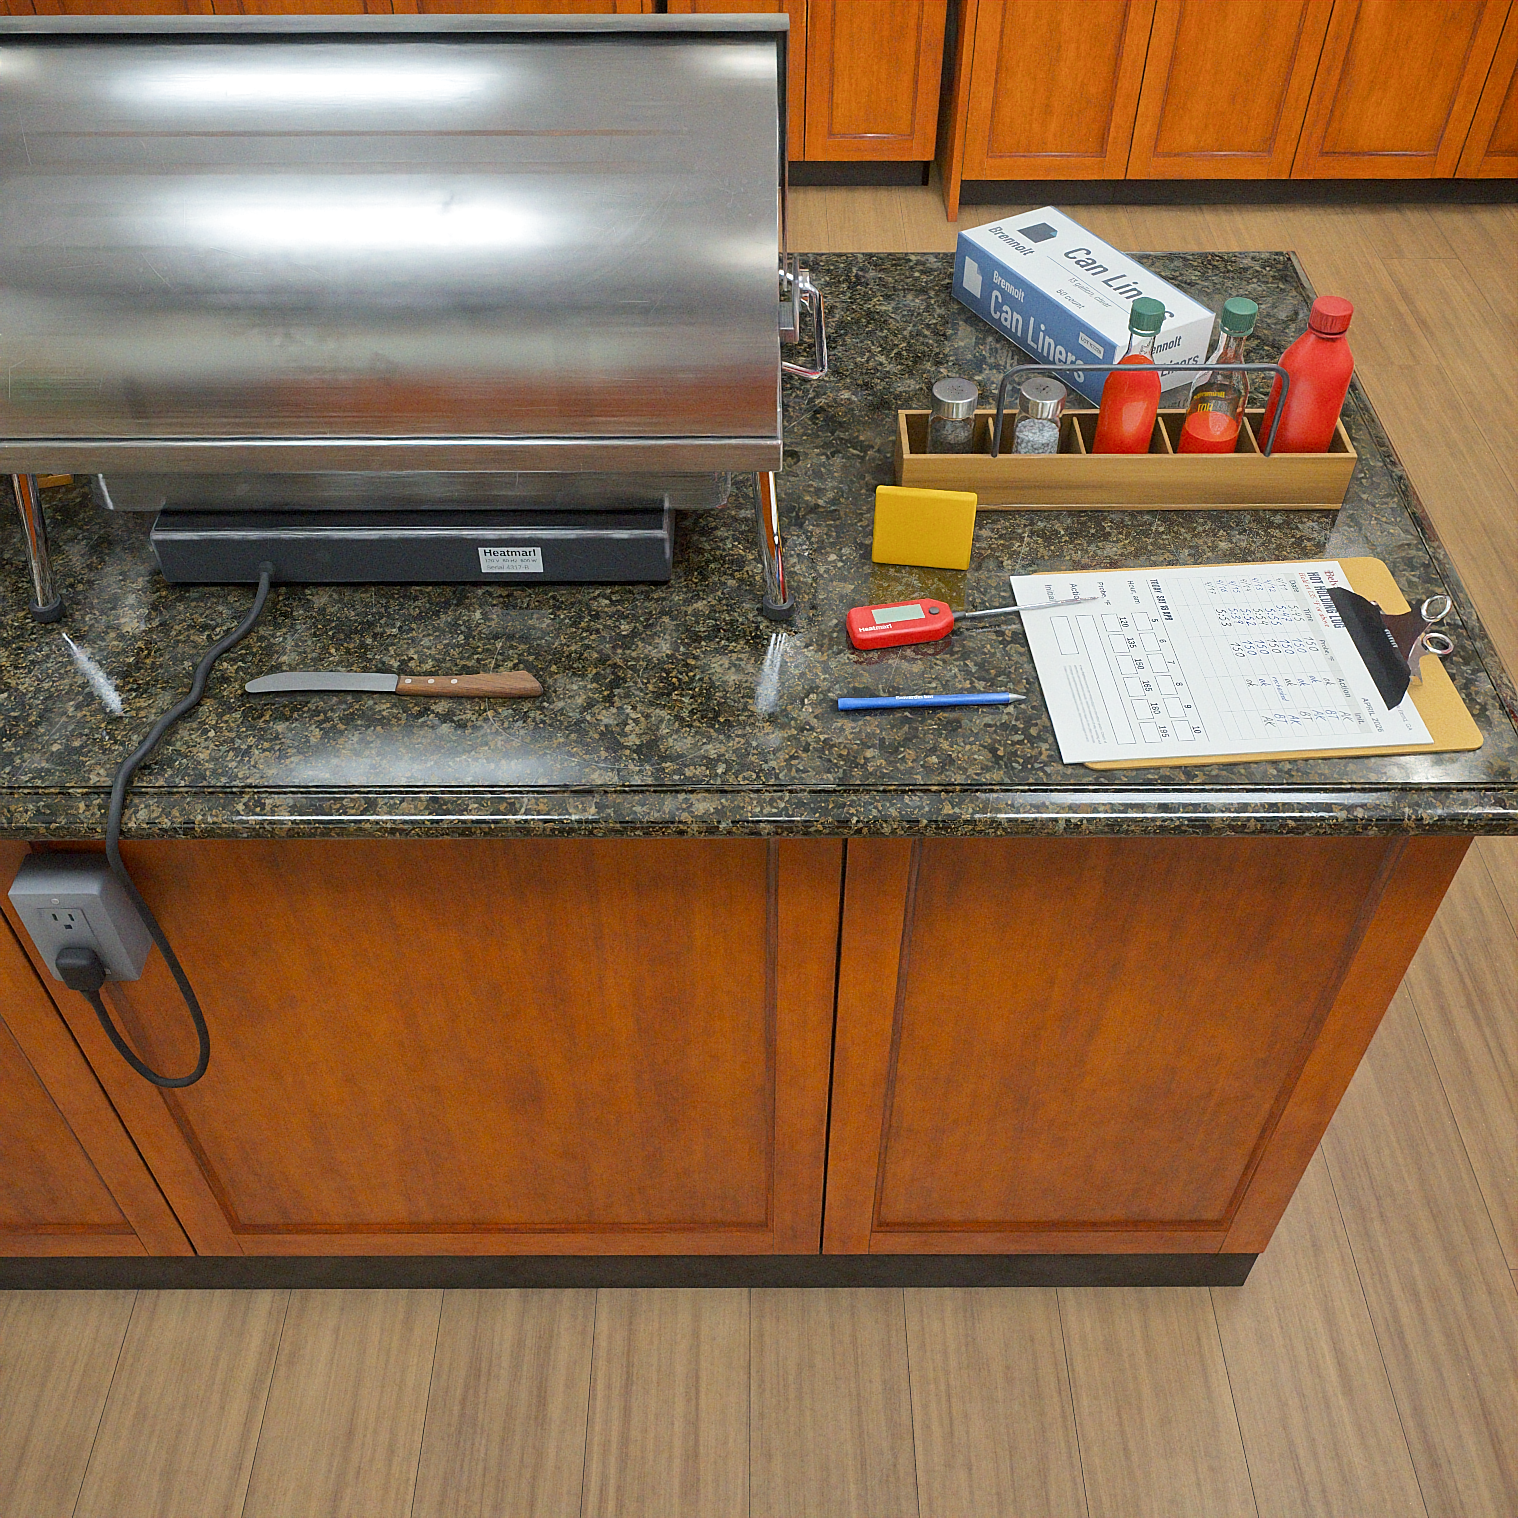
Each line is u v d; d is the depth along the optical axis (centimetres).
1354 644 121.8
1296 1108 150.2
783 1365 174.1
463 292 108.5
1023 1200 164.9
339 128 108.4
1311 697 117.6
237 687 119.4
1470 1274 181.5
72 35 114.9
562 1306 179.0
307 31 113.2
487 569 125.7
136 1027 140.6
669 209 107.6
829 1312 178.4
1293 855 124.0
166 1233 168.4
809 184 376.6
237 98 109.4
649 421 113.4
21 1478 165.8
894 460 139.6
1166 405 146.4
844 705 116.9
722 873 125.5
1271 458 131.0
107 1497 164.4
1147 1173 160.8
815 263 165.7
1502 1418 169.8
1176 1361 174.3
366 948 132.6
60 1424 169.7
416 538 123.6
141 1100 148.8
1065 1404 171.0
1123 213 366.8
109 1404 171.2
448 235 107.7
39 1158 158.2
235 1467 166.5
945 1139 155.8
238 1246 170.6
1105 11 330.0
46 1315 178.4
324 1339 176.3
